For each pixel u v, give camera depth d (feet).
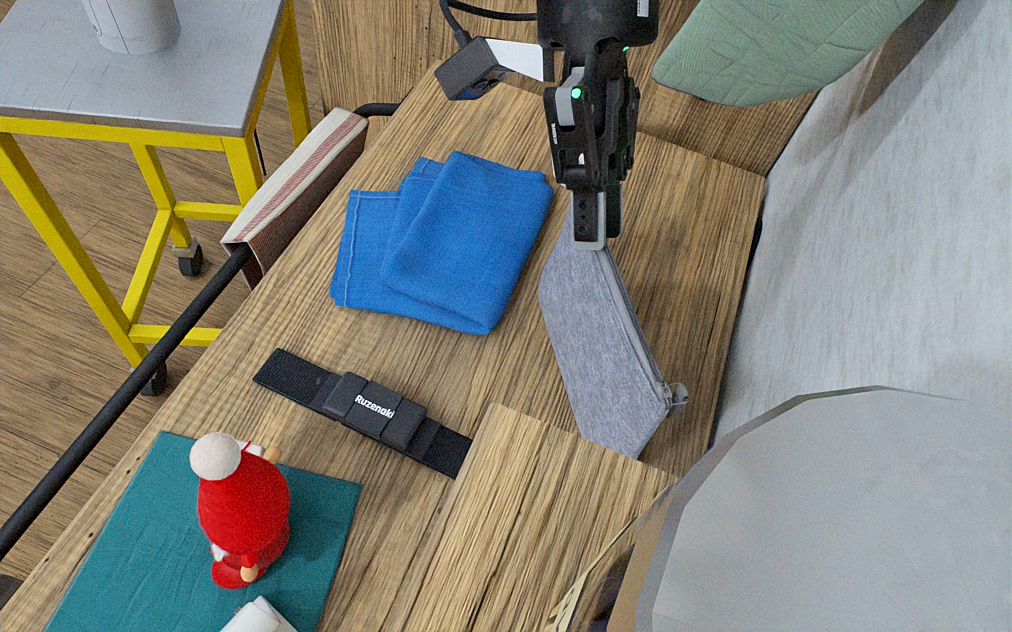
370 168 2.023
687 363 1.786
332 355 1.652
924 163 1.122
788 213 1.893
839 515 0.273
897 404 0.308
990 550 0.274
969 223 0.904
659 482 0.568
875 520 0.274
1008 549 0.275
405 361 1.671
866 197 1.330
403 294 1.724
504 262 1.799
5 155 2.454
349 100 2.836
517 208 1.949
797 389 1.291
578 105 1.206
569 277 1.606
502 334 1.756
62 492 3.656
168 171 5.028
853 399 0.306
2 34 2.461
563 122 1.239
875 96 1.527
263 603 1.264
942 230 0.971
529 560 0.517
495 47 1.410
